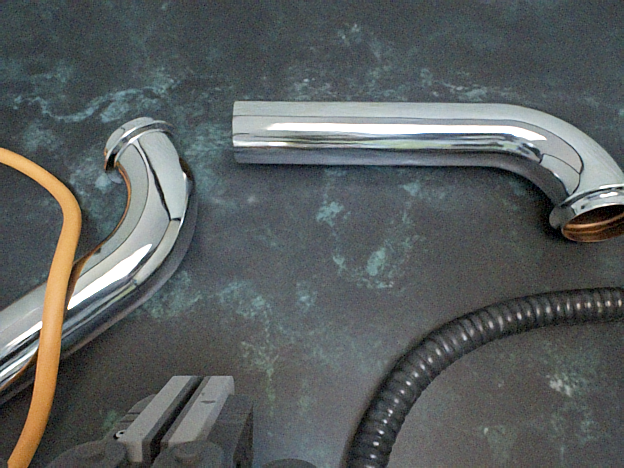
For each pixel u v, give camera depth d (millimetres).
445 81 276
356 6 303
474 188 244
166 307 217
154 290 204
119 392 200
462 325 199
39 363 174
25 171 241
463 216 237
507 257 228
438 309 216
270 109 227
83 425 195
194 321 214
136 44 288
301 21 297
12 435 193
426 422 195
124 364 205
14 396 200
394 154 230
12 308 184
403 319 214
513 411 197
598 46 288
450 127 224
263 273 224
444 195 243
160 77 277
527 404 199
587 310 202
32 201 241
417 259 227
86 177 247
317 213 238
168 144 218
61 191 226
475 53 286
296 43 289
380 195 243
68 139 258
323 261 227
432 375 191
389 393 187
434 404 198
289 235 233
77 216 208
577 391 201
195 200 218
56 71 279
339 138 225
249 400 121
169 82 275
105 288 190
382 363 206
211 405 109
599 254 228
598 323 214
